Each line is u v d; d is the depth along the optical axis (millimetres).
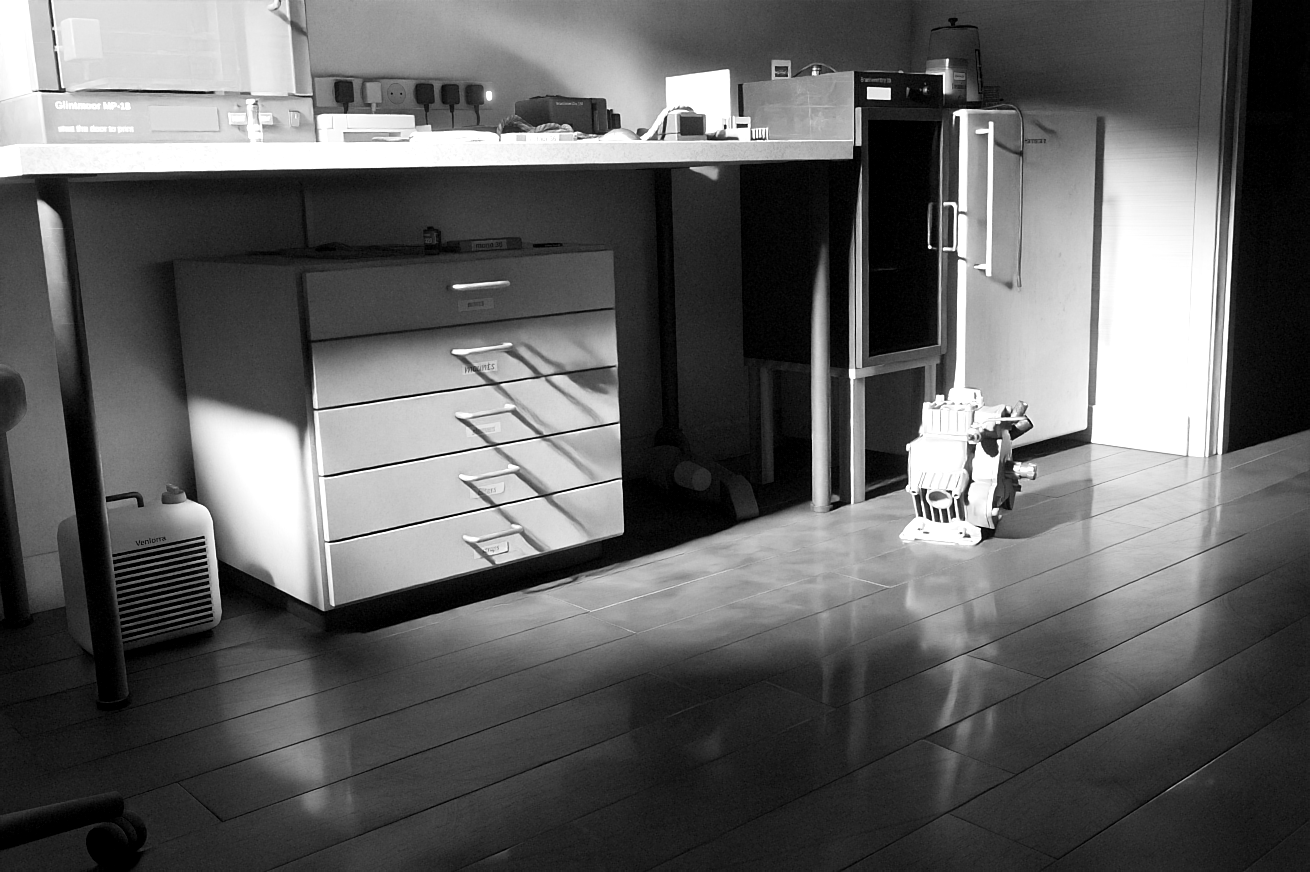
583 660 1946
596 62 2926
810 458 3303
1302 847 1345
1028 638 1976
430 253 2166
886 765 1564
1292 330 5085
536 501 2287
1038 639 1970
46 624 2200
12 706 1844
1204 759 1551
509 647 2012
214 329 2228
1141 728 1643
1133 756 1566
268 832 1452
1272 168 4041
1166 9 3062
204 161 1775
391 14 2581
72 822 1343
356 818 1477
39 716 1804
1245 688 1757
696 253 3198
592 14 2902
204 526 2064
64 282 1705
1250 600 2112
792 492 2950
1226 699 1723
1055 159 3098
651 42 3022
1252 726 1638
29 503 2249
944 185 2851
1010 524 2618
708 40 3136
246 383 2158
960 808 1452
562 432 2322
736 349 3330
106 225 2275
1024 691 1774
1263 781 1491
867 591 2225
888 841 1385
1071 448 3316
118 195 2282
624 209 3032
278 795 1541
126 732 1740
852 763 1573
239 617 2202
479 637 2062
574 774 1569
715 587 2277
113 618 1803
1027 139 3012
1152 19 3092
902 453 3128
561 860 1369
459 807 1495
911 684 1811
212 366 2260
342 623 2128
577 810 1478
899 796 1485
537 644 2021
